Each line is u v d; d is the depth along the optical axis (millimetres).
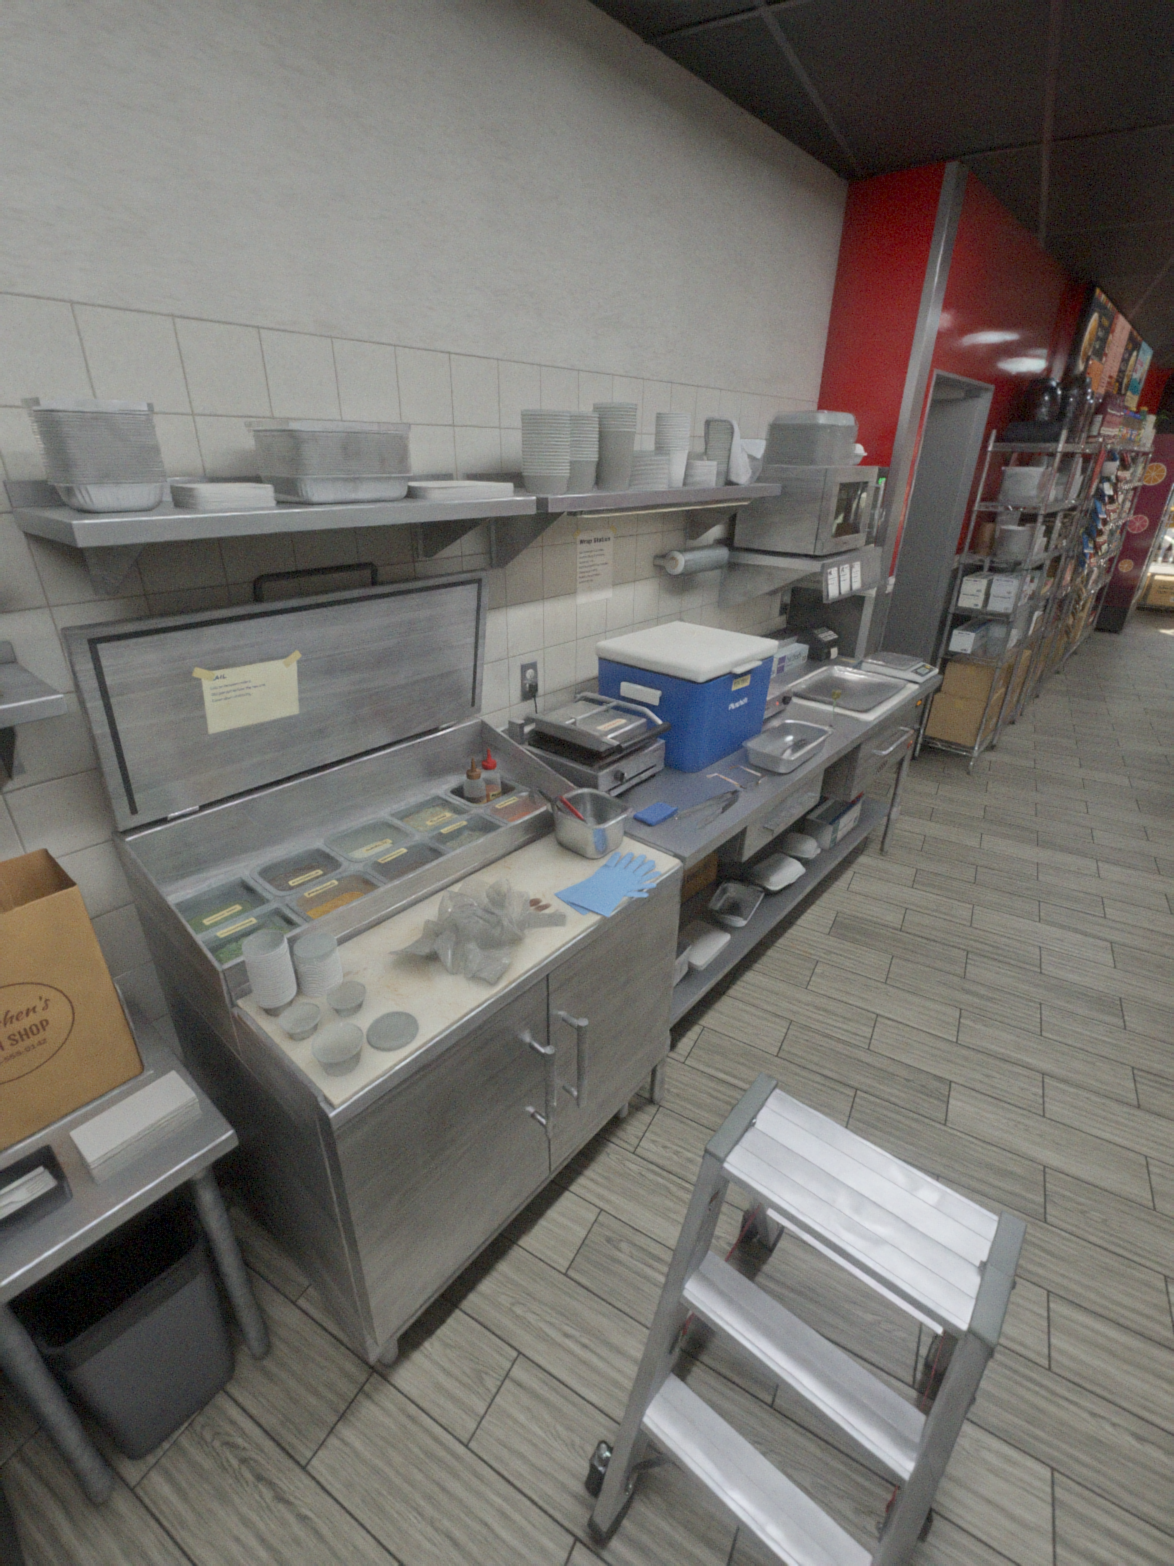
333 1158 1069
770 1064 2234
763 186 2305
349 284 1408
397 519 1313
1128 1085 2181
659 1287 1634
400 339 1522
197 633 1273
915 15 1656
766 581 2720
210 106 1159
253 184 1236
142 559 1276
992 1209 1815
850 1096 2127
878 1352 1523
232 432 1327
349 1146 1059
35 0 978
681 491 1961
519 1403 1431
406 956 1301
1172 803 3970
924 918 2949
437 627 1695
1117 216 3013
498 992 1230
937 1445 910
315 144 1290
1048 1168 1922
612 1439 1382
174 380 1233
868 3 1614
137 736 1273
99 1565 1216
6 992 1095
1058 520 4044
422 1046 1117
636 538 2344
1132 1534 1271
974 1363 887
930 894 3111
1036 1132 2024
